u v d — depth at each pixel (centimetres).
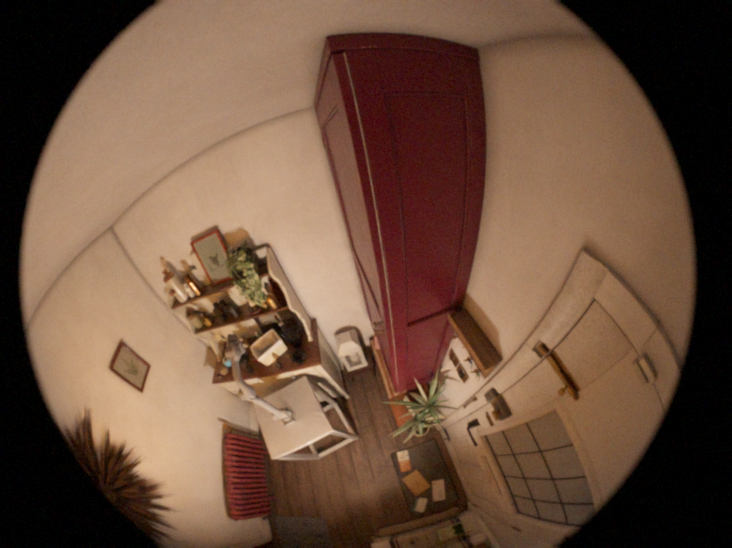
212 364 150.7
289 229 110.9
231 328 143.1
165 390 83.8
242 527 50.2
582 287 19.7
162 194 73.3
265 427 99.2
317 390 140.4
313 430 96.8
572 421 18.8
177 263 100.7
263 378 128.8
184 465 58.7
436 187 39.3
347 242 125.7
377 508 92.9
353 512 91.5
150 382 73.6
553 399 26.9
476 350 54.1
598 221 14.8
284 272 127.8
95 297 47.1
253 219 101.3
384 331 72.0
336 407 172.0
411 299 60.2
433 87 24.8
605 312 15.4
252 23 8.0
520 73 14.8
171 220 84.1
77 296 31.8
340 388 166.5
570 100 9.8
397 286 53.5
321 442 154.1
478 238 50.0
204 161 73.5
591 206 15.4
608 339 14.2
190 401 102.8
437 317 69.0
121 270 73.8
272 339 140.0
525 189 28.7
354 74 22.0
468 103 27.4
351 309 164.9
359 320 176.4
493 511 39.6
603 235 14.4
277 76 28.0
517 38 9.0
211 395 130.1
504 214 37.2
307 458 114.5
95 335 40.9
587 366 18.5
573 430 17.2
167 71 7.8
